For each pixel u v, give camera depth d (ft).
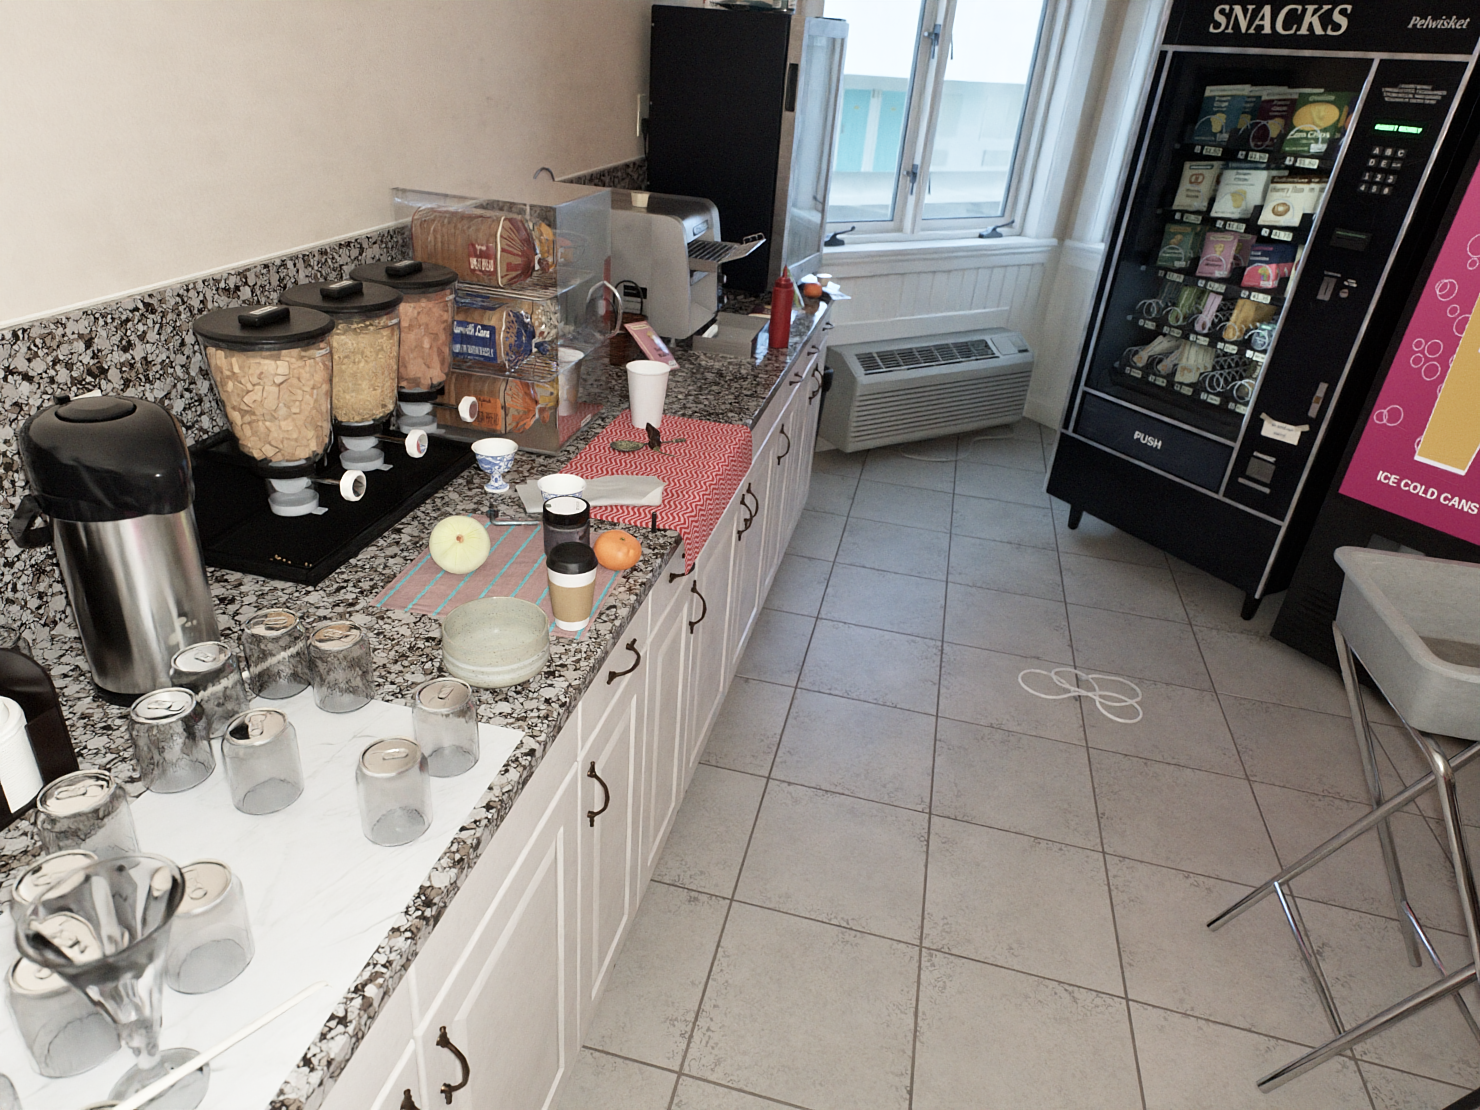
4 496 3.581
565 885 4.386
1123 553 12.032
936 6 12.642
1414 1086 5.912
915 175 13.513
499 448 5.400
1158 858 7.399
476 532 4.423
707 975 6.185
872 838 7.352
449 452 5.695
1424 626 5.471
